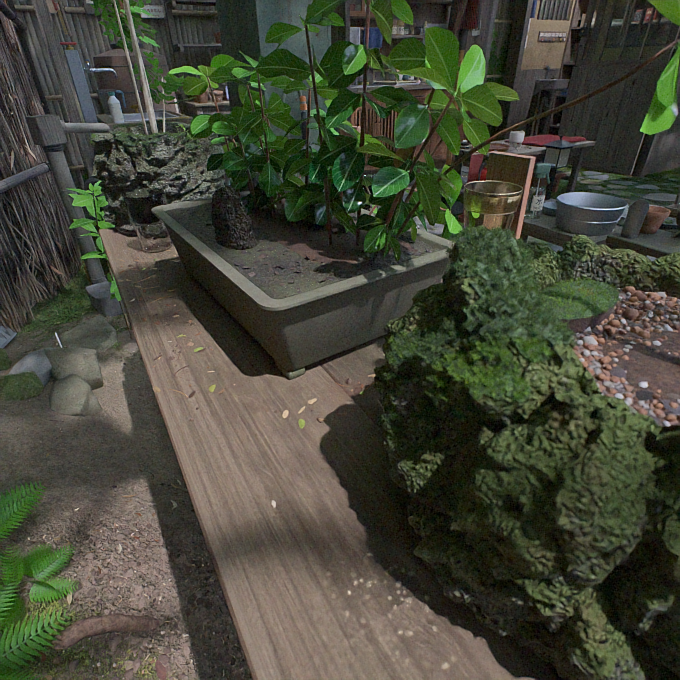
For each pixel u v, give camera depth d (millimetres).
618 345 282
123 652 734
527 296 245
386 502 379
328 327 509
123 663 720
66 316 2106
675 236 1441
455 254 279
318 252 565
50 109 3369
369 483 397
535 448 215
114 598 804
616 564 213
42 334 1966
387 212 527
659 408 232
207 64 3758
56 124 1836
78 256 2620
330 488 393
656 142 4179
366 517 367
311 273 518
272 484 398
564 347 225
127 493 1095
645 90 4050
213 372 547
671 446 201
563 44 5456
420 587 317
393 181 424
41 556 803
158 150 885
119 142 885
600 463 195
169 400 503
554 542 209
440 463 278
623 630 231
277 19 2002
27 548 815
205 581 923
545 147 3359
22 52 2934
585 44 4382
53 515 925
